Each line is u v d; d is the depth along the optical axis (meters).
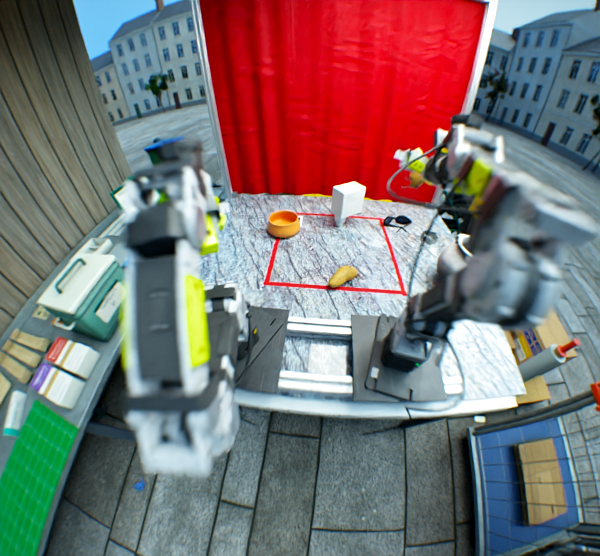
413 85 0.651
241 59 0.663
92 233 1.108
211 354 0.296
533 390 0.926
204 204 0.240
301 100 0.781
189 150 0.239
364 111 0.776
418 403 0.443
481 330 0.549
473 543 0.531
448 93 0.637
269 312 0.587
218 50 0.638
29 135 0.600
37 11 0.337
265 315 0.569
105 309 0.647
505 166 0.197
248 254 0.821
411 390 0.420
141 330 0.176
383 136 0.839
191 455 0.156
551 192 0.124
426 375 0.442
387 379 0.438
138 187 0.208
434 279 0.698
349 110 0.790
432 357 0.470
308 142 0.925
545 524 0.411
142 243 0.191
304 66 0.674
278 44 0.614
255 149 0.977
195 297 0.194
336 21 0.522
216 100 0.802
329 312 0.633
